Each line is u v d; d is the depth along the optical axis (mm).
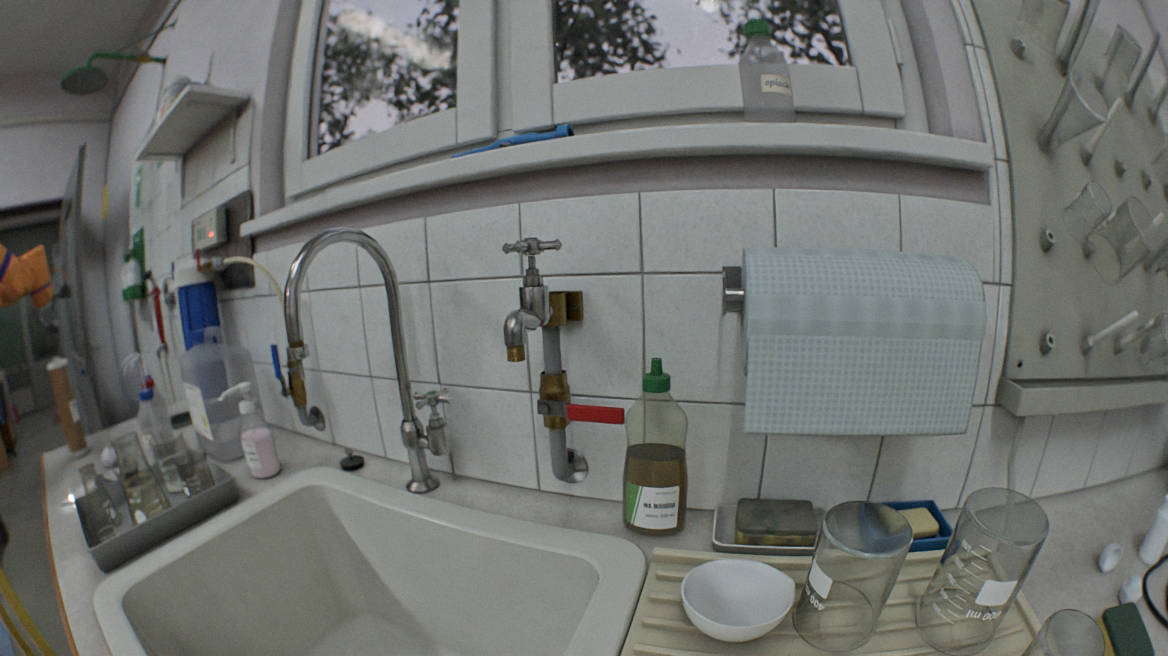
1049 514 292
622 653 295
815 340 311
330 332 679
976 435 370
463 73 556
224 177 747
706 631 272
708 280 458
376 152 635
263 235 723
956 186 338
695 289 465
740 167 427
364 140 640
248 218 716
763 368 330
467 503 559
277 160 738
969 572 193
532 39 511
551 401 478
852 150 353
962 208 335
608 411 448
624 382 516
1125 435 242
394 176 537
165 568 307
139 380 1419
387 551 553
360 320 646
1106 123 156
